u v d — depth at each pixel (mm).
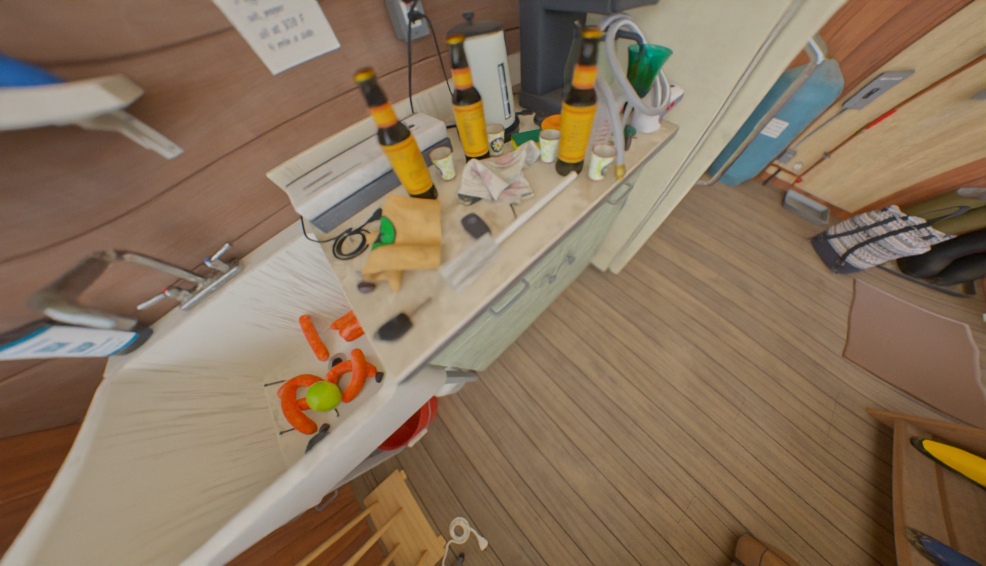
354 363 567
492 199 418
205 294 428
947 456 629
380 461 765
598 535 738
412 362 289
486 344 657
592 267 1321
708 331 1062
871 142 1016
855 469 708
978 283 1000
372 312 333
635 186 743
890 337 908
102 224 303
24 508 357
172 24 247
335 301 676
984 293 974
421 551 738
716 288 1169
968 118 856
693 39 389
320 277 592
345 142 490
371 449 504
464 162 502
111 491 291
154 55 253
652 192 709
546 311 1215
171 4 240
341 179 389
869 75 922
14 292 292
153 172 310
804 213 1314
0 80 189
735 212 1419
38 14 212
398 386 339
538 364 1083
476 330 491
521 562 722
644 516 748
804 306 1050
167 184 330
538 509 802
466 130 392
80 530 264
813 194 1339
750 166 1346
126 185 297
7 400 354
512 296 522
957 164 916
